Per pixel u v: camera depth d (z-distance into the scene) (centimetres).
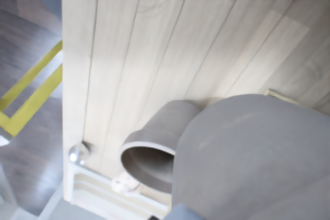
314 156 6.7
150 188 38.6
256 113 9.9
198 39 30.9
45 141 278.1
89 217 230.9
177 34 31.3
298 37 27.2
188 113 36.4
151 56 34.8
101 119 48.7
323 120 8.8
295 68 29.6
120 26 33.1
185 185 9.5
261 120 9.3
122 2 30.7
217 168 8.4
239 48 30.1
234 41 29.7
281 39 27.9
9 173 389.9
